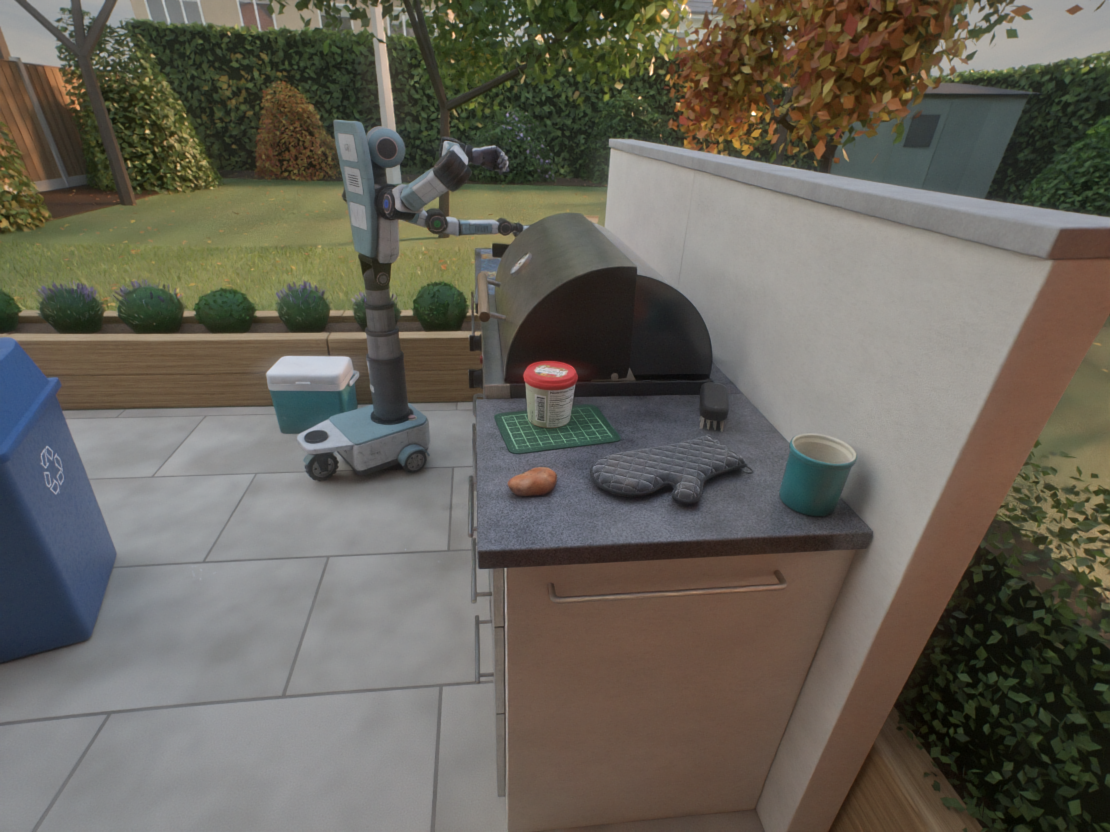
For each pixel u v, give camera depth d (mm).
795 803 1226
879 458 932
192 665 1723
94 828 1346
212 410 3143
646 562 952
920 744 1156
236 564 2101
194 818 1363
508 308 1466
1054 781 939
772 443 1193
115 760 1478
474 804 1401
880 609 941
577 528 929
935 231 794
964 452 776
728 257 1473
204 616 1886
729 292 1474
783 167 1355
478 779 1453
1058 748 849
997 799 1080
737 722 1216
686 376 1507
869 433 955
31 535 1563
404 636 1839
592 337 1303
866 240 949
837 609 1056
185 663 1728
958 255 771
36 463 1625
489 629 1875
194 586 2001
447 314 3180
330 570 2089
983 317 736
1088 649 909
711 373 1510
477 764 1486
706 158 1575
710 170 1541
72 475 1843
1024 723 918
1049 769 908
